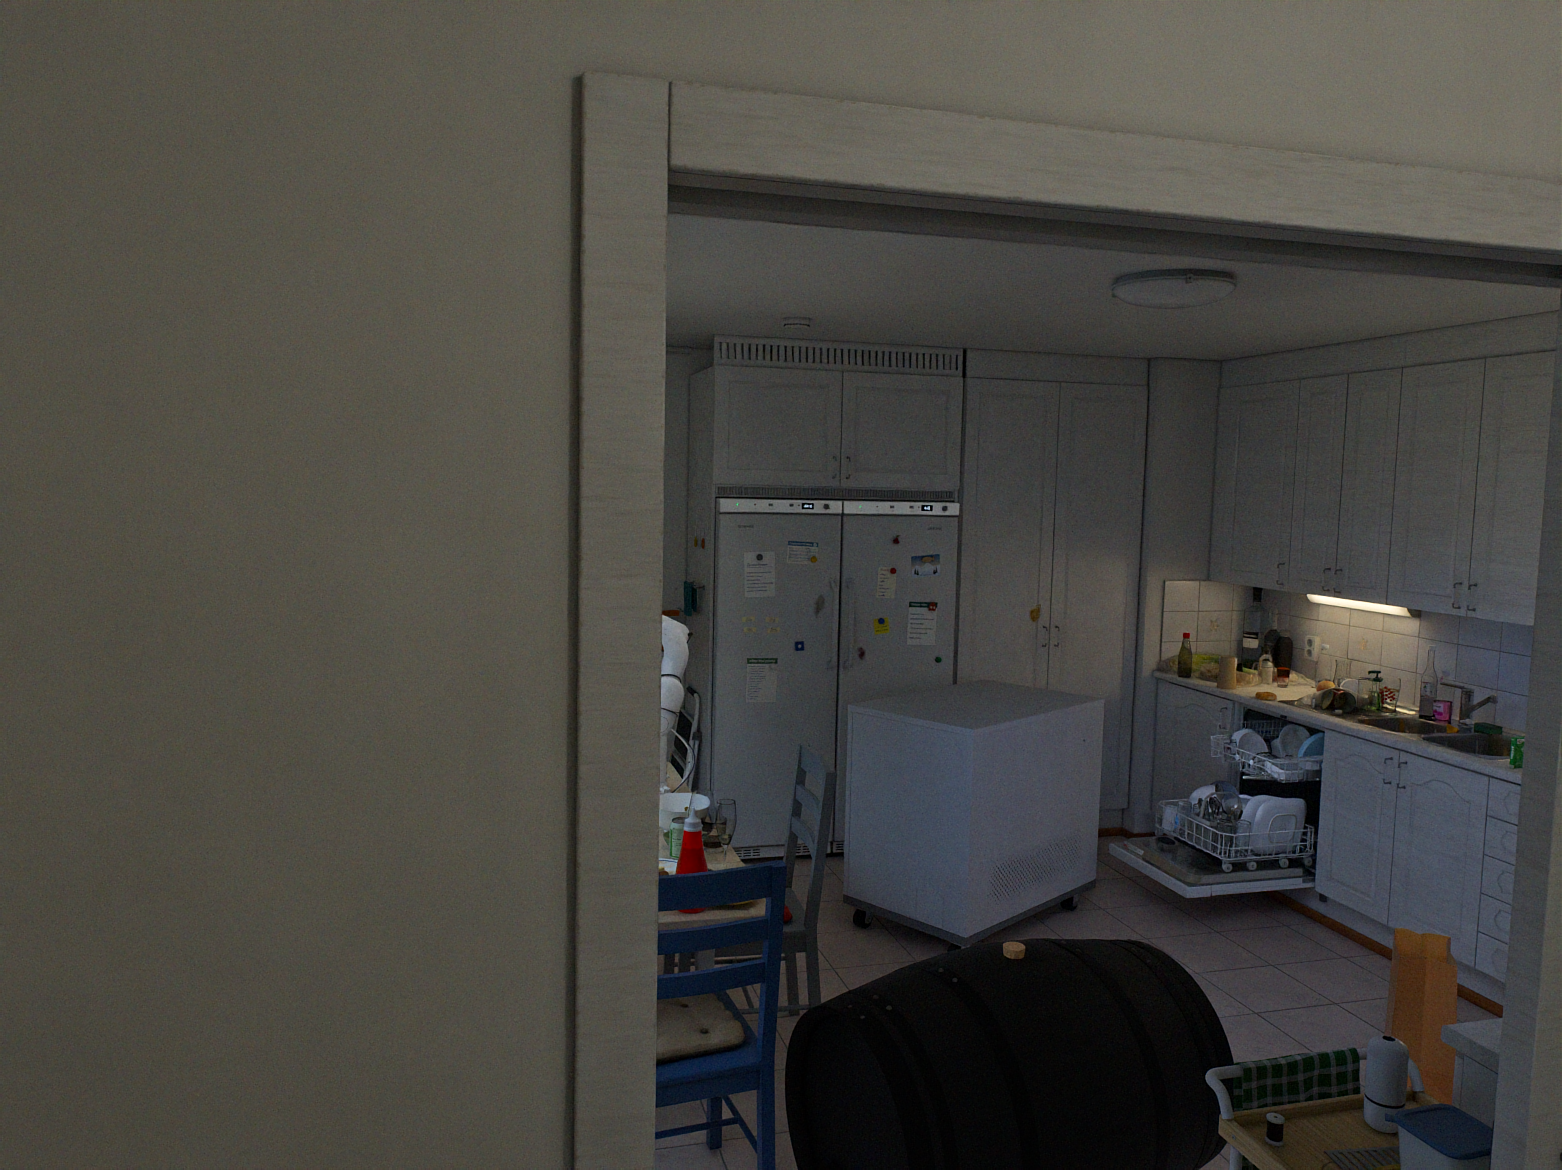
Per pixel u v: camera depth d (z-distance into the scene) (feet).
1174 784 19.040
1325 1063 6.710
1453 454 14.736
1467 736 14.814
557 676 2.703
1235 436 18.885
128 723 2.470
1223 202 3.012
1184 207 2.983
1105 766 19.624
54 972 2.475
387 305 2.532
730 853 11.061
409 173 2.519
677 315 15.374
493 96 2.551
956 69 2.828
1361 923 15.389
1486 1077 6.396
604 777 2.714
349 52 2.466
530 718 2.695
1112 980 9.080
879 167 2.758
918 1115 7.900
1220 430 19.289
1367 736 14.851
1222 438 19.238
